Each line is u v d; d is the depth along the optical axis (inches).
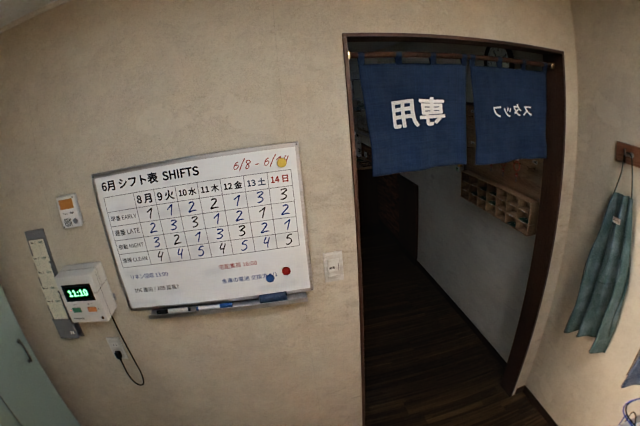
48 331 46.91
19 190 39.05
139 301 47.29
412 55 45.03
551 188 56.27
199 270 47.29
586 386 50.24
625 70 36.34
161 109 40.24
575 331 55.47
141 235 44.29
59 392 51.42
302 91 42.62
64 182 40.40
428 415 72.85
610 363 44.53
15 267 42.35
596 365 48.28
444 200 112.23
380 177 177.36
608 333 44.28
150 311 48.78
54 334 47.28
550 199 56.96
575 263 55.87
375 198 184.33
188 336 51.18
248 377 55.61
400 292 126.34
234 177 44.08
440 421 70.37
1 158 36.83
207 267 47.35
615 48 36.92
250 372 55.29
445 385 81.24
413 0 40.55
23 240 41.42
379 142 48.42
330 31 40.60
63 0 31.77
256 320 52.04
